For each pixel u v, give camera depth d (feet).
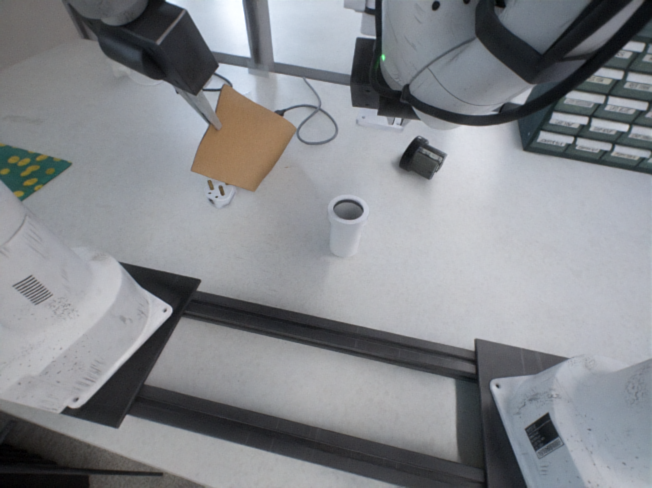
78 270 0.934
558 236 1.760
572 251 1.695
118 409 1.012
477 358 1.180
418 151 1.908
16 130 2.124
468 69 0.623
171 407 1.056
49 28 3.636
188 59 1.058
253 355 1.260
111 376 1.073
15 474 2.302
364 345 1.207
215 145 1.635
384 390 1.202
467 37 0.663
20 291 0.786
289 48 3.256
